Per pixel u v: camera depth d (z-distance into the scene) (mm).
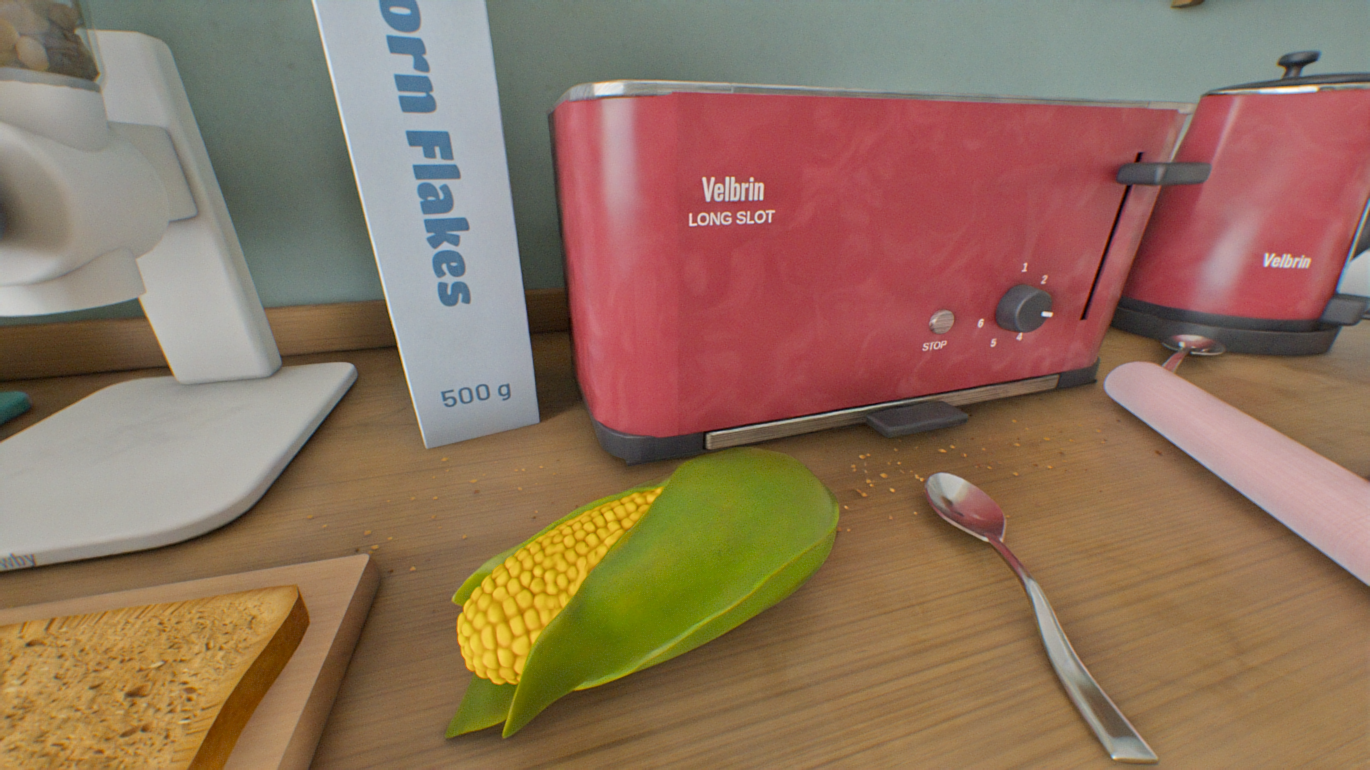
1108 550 225
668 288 240
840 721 157
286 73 405
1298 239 419
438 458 298
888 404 316
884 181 252
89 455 277
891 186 254
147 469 264
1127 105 280
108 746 123
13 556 209
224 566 219
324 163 436
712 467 178
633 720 158
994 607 197
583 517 166
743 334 262
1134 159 297
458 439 314
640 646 150
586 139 222
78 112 226
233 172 421
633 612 145
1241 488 254
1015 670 172
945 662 175
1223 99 426
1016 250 297
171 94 302
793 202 241
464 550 227
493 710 151
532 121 467
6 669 142
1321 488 221
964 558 221
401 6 227
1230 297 447
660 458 282
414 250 264
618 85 203
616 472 283
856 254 264
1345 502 211
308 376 378
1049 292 319
